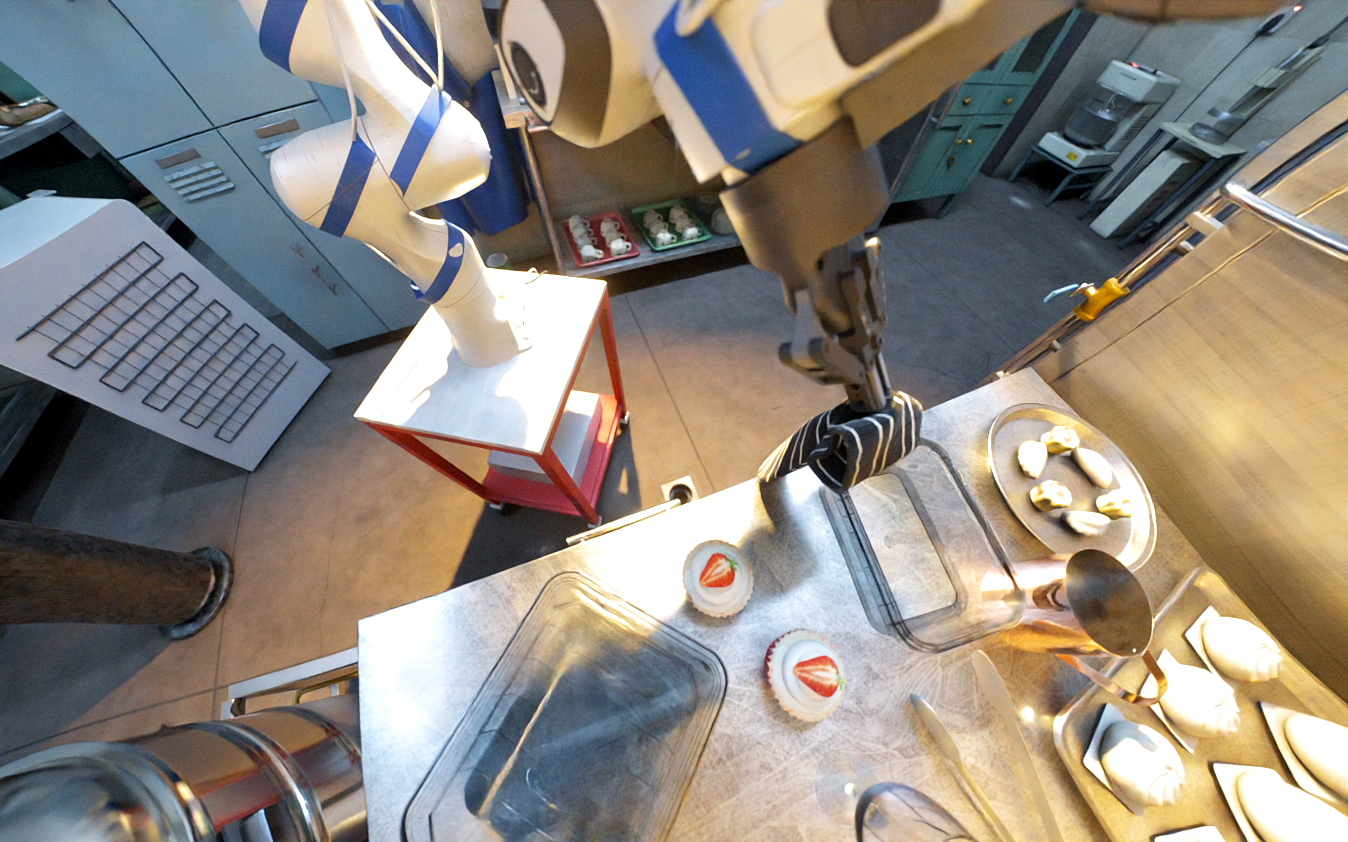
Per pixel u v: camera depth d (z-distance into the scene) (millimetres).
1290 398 275
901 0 87
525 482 1037
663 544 359
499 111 1295
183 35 630
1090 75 2063
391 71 323
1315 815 202
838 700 259
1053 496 356
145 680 871
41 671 850
